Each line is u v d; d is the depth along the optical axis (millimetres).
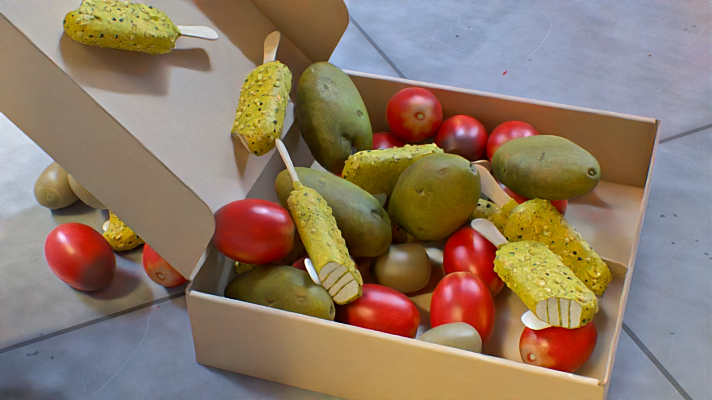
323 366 826
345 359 813
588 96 1142
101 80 862
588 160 878
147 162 771
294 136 1000
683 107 1123
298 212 842
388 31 1251
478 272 884
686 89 1147
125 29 861
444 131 996
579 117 998
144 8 894
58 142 787
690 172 1042
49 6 859
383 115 1067
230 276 911
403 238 958
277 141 883
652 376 851
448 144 986
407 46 1225
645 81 1160
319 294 816
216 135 919
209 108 927
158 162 768
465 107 1031
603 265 884
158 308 922
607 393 839
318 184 900
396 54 1213
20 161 1083
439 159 879
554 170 877
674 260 950
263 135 905
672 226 984
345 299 835
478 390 788
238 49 983
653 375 852
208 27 970
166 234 811
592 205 1006
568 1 1292
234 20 997
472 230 908
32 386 860
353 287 834
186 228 800
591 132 1004
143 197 794
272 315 809
